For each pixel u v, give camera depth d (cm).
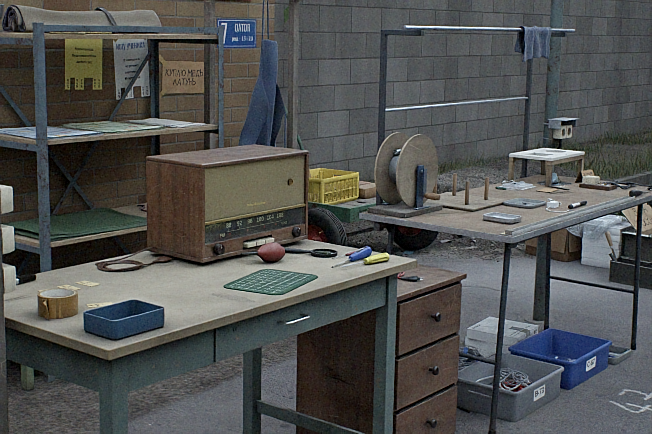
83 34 409.8
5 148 439.8
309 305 271.6
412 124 887.0
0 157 438.4
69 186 465.1
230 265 289.6
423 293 353.4
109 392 221.1
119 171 490.6
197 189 283.8
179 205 289.2
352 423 332.1
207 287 265.0
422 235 659.0
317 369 338.5
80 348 218.9
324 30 777.6
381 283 297.4
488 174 785.7
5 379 231.1
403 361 321.7
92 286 263.8
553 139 490.6
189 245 288.8
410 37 867.8
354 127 822.6
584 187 451.6
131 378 225.8
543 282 507.6
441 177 771.4
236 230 297.9
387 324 301.0
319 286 268.2
